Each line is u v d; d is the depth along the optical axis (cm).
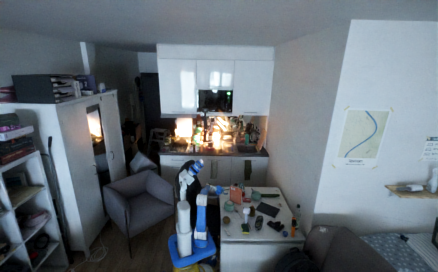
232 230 201.5
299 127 219.9
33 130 186.1
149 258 253.0
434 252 164.4
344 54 145.2
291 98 244.4
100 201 277.5
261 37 228.7
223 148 361.0
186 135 420.0
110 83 407.6
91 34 233.6
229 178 353.2
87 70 326.2
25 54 224.5
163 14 135.4
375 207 184.1
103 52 380.2
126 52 478.1
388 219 188.1
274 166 308.1
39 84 189.5
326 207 183.9
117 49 434.1
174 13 132.2
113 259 250.7
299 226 215.4
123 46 377.3
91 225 257.9
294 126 233.7
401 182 176.5
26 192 189.3
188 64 319.4
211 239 193.1
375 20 138.6
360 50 144.3
